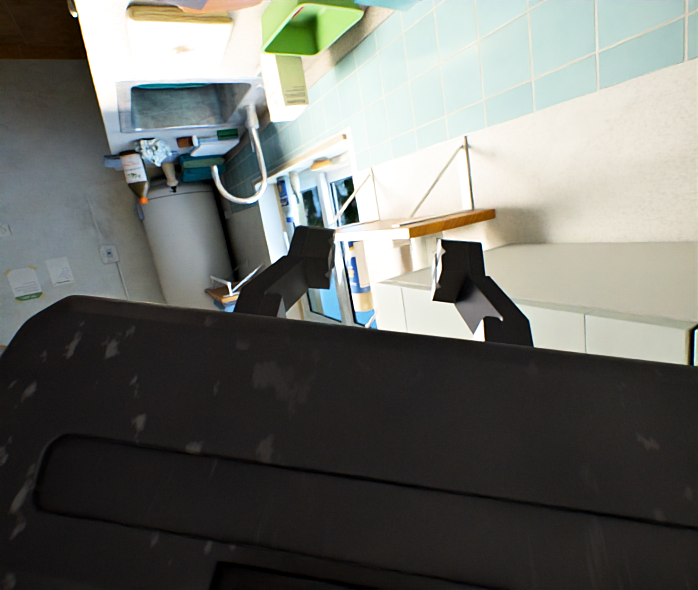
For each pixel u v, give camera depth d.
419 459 0.085
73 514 0.082
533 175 0.679
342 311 1.789
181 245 2.529
